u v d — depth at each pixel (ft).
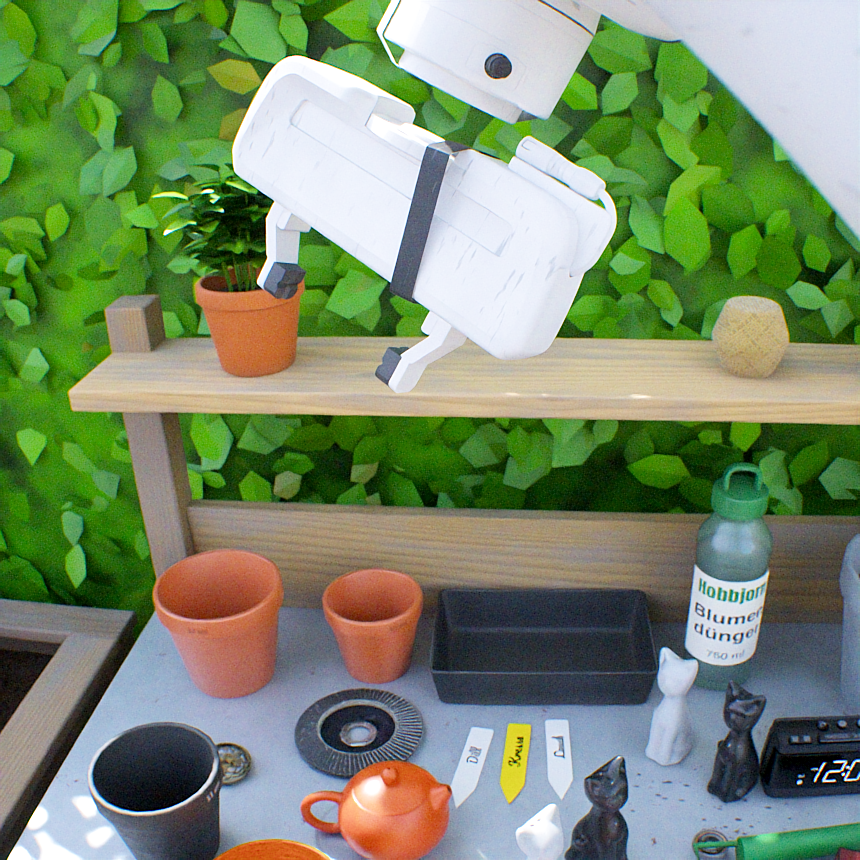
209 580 3.238
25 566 4.365
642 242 3.257
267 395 2.719
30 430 4.046
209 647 2.928
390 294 3.552
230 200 2.656
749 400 2.527
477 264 1.383
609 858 2.309
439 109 3.151
